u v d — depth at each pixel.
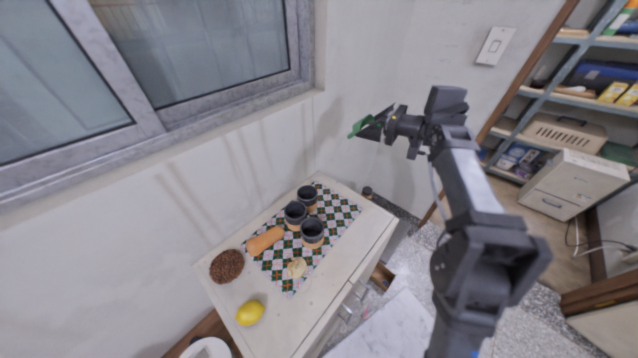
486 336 0.260
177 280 0.619
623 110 1.264
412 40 0.973
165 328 0.680
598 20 1.369
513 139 1.711
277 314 0.525
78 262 0.400
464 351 0.276
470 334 0.264
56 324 0.423
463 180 0.295
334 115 0.841
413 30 0.950
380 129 0.500
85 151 0.373
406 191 1.481
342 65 0.726
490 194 0.276
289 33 0.611
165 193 0.465
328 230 0.703
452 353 0.279
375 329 0.500
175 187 0.476
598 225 1.462
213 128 0.527
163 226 0.500
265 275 0.598
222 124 0.540
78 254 0.394
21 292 0.356
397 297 0.551
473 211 0.251
